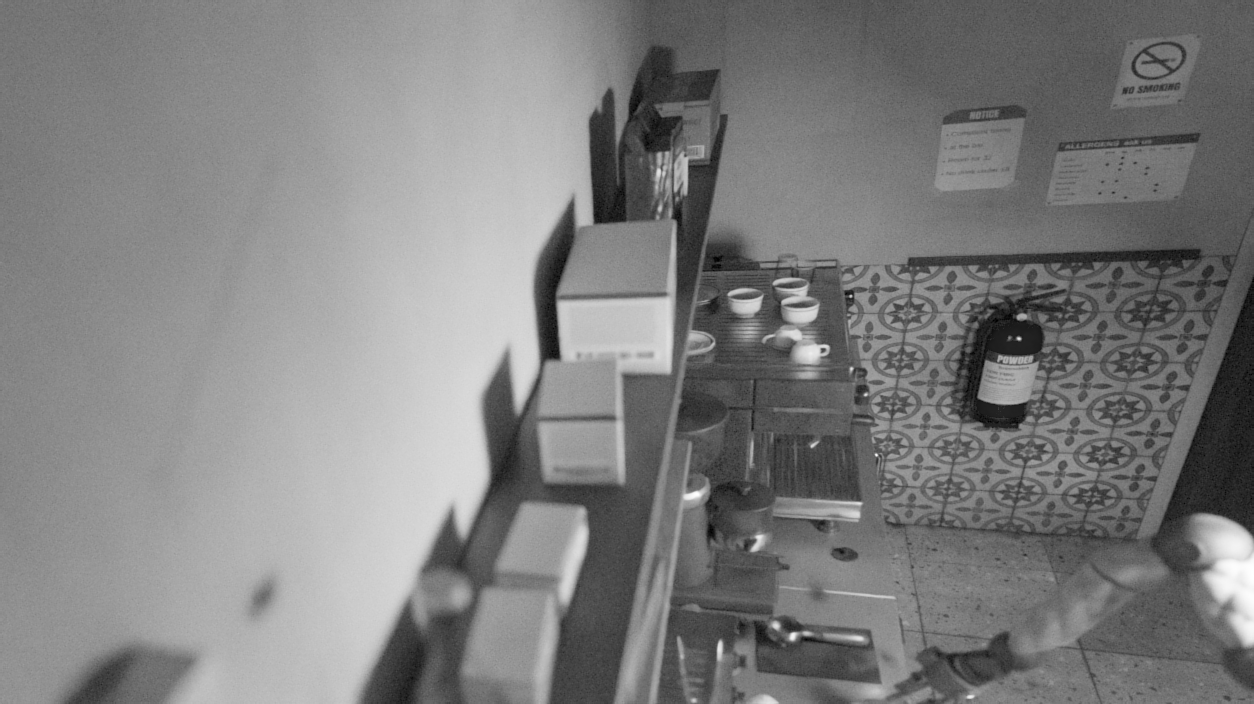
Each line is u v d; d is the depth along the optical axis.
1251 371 2.862
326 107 0.780
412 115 0.971
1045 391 3.095
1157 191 2.667
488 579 1.155
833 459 2.495
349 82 0.821
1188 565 1.349
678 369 1.538
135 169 0.547
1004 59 2.616
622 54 2.343
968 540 3.423
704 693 1.608
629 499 1.250
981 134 2.738
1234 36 2.418
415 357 1.015
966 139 2.758
